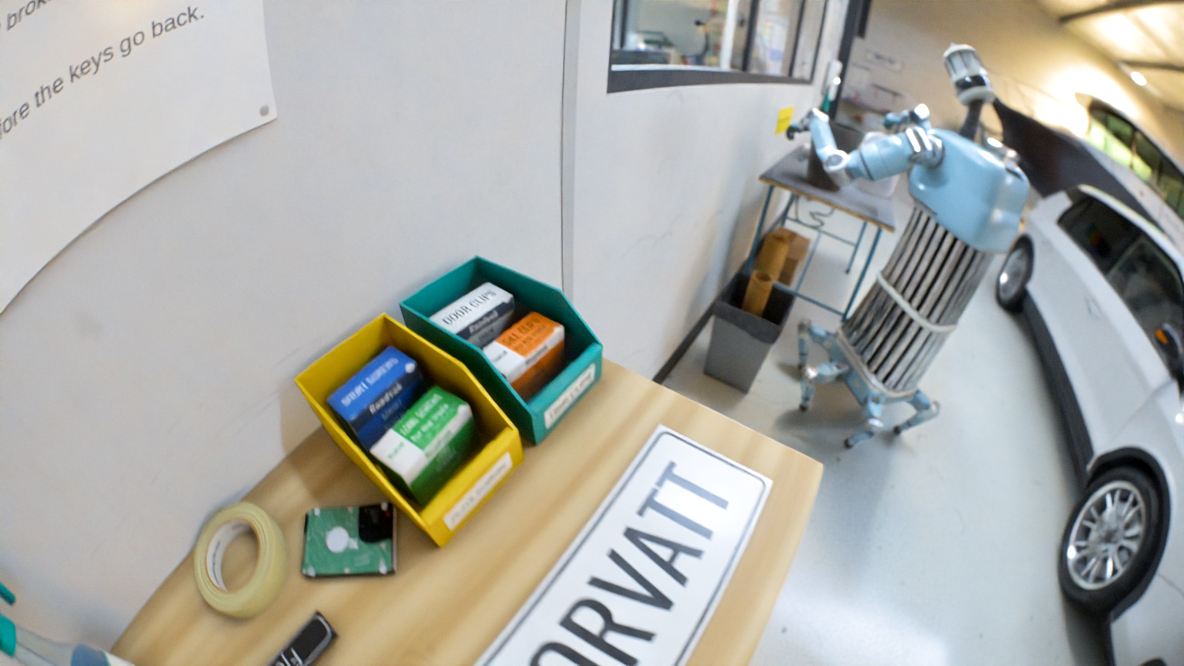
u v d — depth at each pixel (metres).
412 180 0.381
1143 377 0.784
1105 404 1.061
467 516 0.341
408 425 0.334
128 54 0.072
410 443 0.321
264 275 0.276
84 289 0.115
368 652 0.242
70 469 0.114
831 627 1.012
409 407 0.385
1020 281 2.314
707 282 1.730
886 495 1.362
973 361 2.031
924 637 0.940
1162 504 0.512
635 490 0.378
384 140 0.327
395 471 0.302
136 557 0.181
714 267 1.731
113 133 0.094
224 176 0.203
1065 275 1.639
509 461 0.370
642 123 0.725
